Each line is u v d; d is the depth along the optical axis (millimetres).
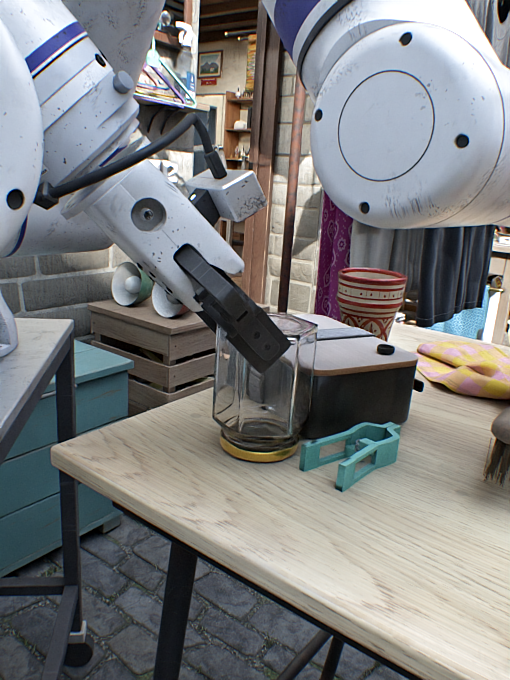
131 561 1429
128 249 353
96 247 859
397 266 1272
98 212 337
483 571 331
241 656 1169
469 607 301
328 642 1215
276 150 2964
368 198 287
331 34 293
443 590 313
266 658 1163
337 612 297
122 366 1419
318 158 302
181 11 1857
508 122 267
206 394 574
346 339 562
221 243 358
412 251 1326
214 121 9545
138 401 1723
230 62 7676
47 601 1280
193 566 481
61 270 1743
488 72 253
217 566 395
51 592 1049
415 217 278
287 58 2824
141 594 1320
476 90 247
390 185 278
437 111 257
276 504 387
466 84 248
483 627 287
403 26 264
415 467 452
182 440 471
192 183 412
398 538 358
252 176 358
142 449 451
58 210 755
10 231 169
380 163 279
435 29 256
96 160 325
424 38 256
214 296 338
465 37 276
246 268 3190
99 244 853
